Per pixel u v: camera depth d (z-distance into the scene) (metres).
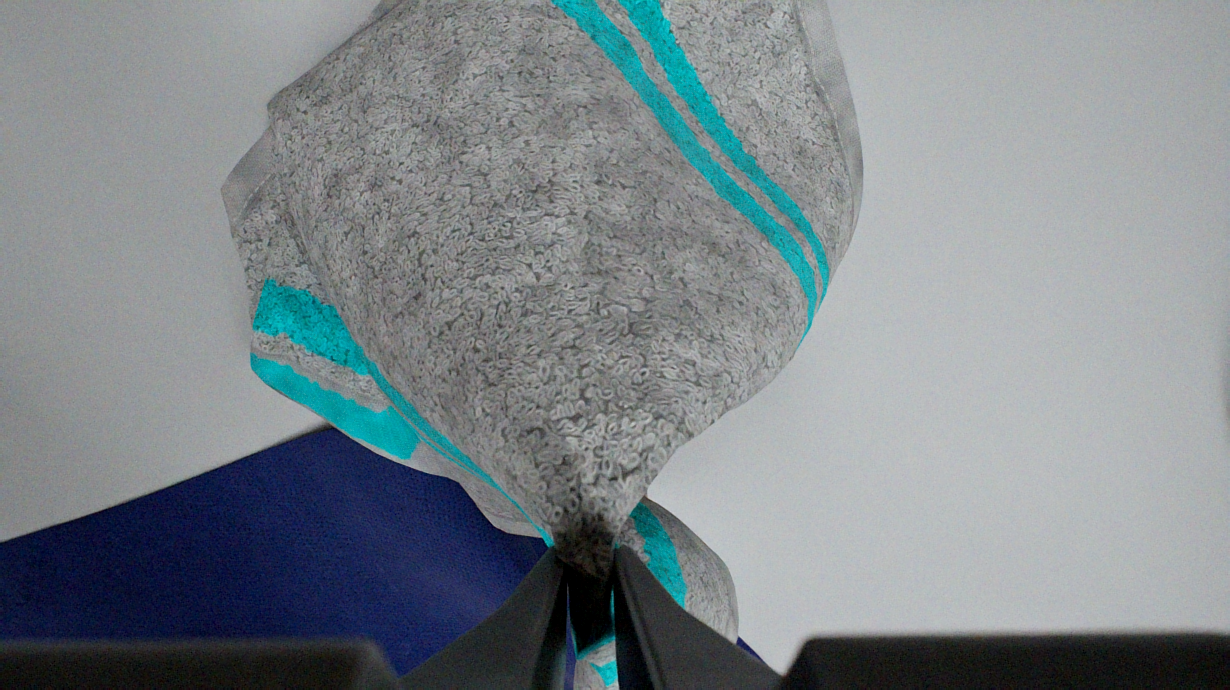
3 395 0.273
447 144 0.179
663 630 0.094
